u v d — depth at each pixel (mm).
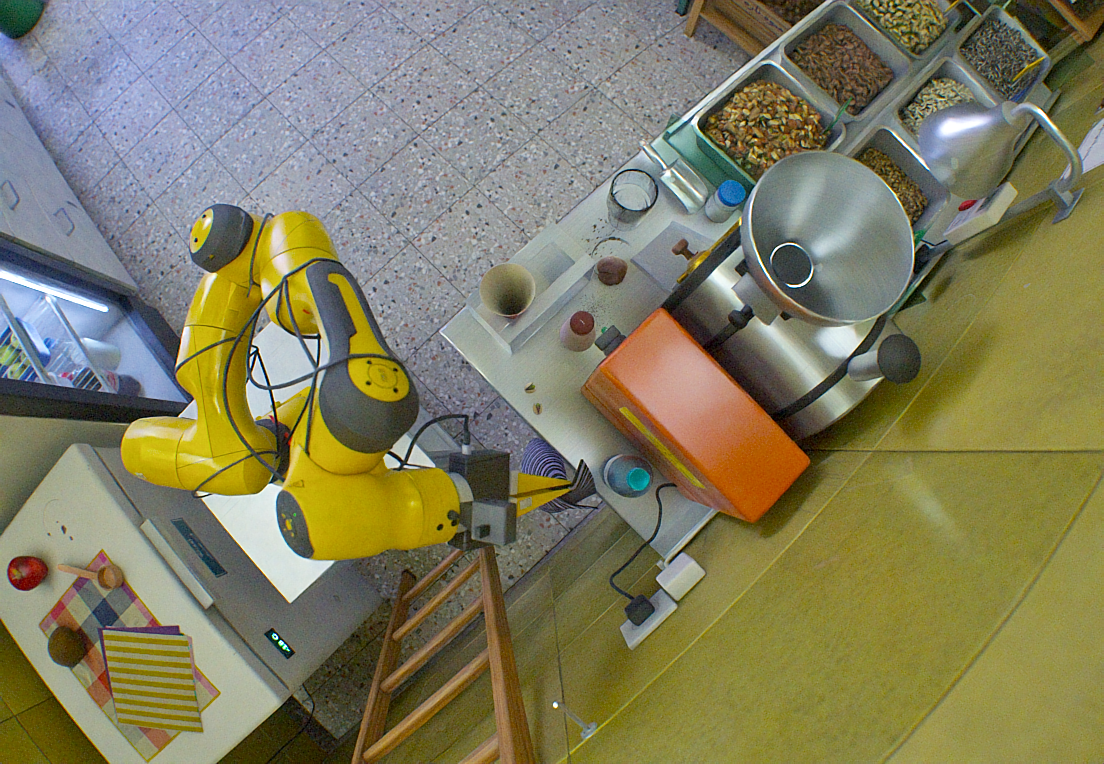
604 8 2043
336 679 1772
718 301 688
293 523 514
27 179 1512
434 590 1811
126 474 1107
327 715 1758
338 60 2006
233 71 2000
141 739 942
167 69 2002
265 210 1937
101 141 1967
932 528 421
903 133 922
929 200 931
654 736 494
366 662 1781
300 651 1161
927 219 895
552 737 654
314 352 1156
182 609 976
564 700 732
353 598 1591
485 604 1030
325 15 2029
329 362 532
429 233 1934
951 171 676
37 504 990
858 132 1064
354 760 842
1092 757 174
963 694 268
